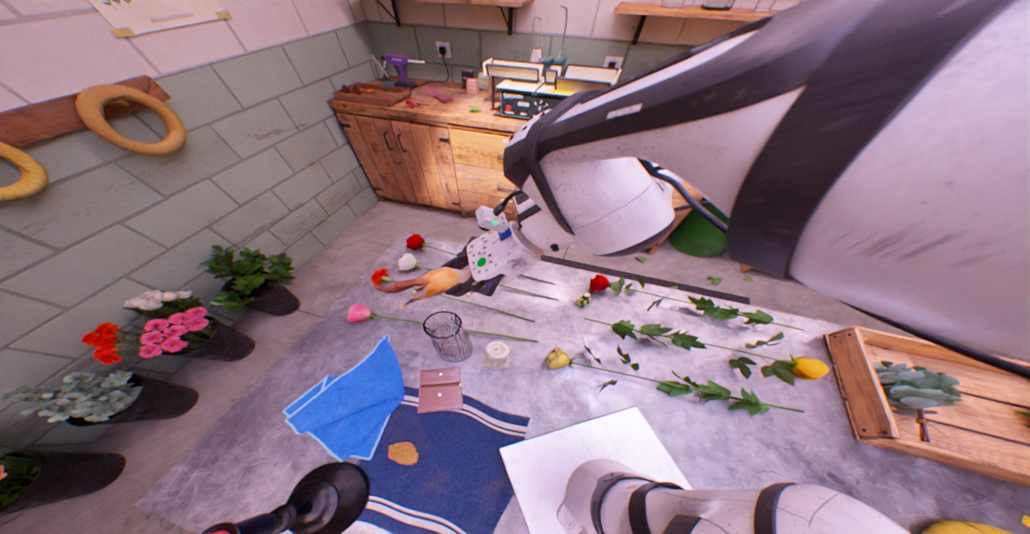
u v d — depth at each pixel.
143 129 1.076
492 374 0.649
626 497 0.349
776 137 0.085
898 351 0.684
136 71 1.009
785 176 0.086
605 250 0.280
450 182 1.969
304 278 1.900
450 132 1.616
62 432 1.189
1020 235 0.057
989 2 0.057
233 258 1.541
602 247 0.278
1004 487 0.523
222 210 1.409
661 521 0.305
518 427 0.579
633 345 0.697
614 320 0.741
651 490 0.339
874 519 0.214
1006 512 0.501
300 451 0.551
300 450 0.552
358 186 2.159
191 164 1.238
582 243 0.292
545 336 0.710
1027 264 0.058
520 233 0.409
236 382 1.464
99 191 1.037
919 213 0.068
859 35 0.070
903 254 0.073
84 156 0.978
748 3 1.241
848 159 0.074
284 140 1.551
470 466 0.537
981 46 0.062
